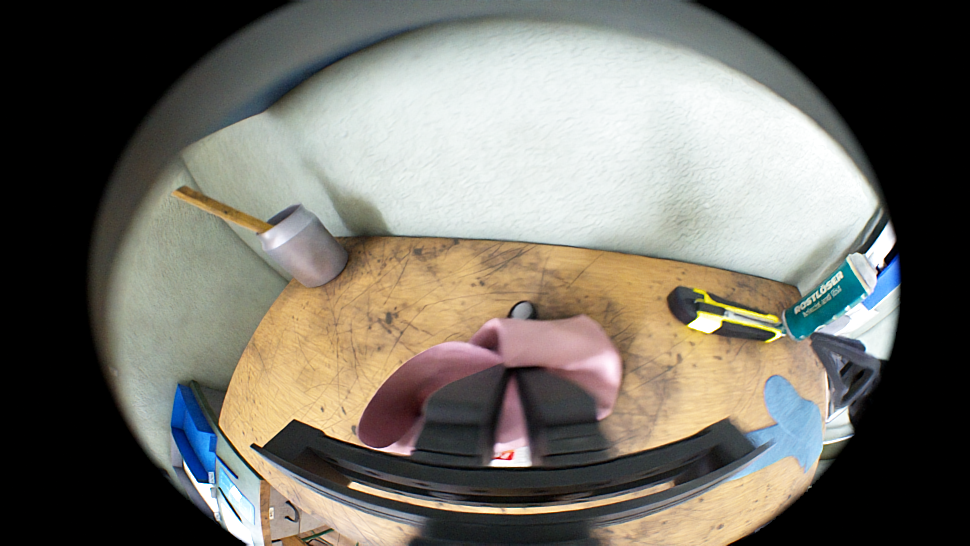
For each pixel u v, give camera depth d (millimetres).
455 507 82
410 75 102
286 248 190
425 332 199
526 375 92
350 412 144
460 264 256
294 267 214
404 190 238
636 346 166
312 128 152
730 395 108
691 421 106
